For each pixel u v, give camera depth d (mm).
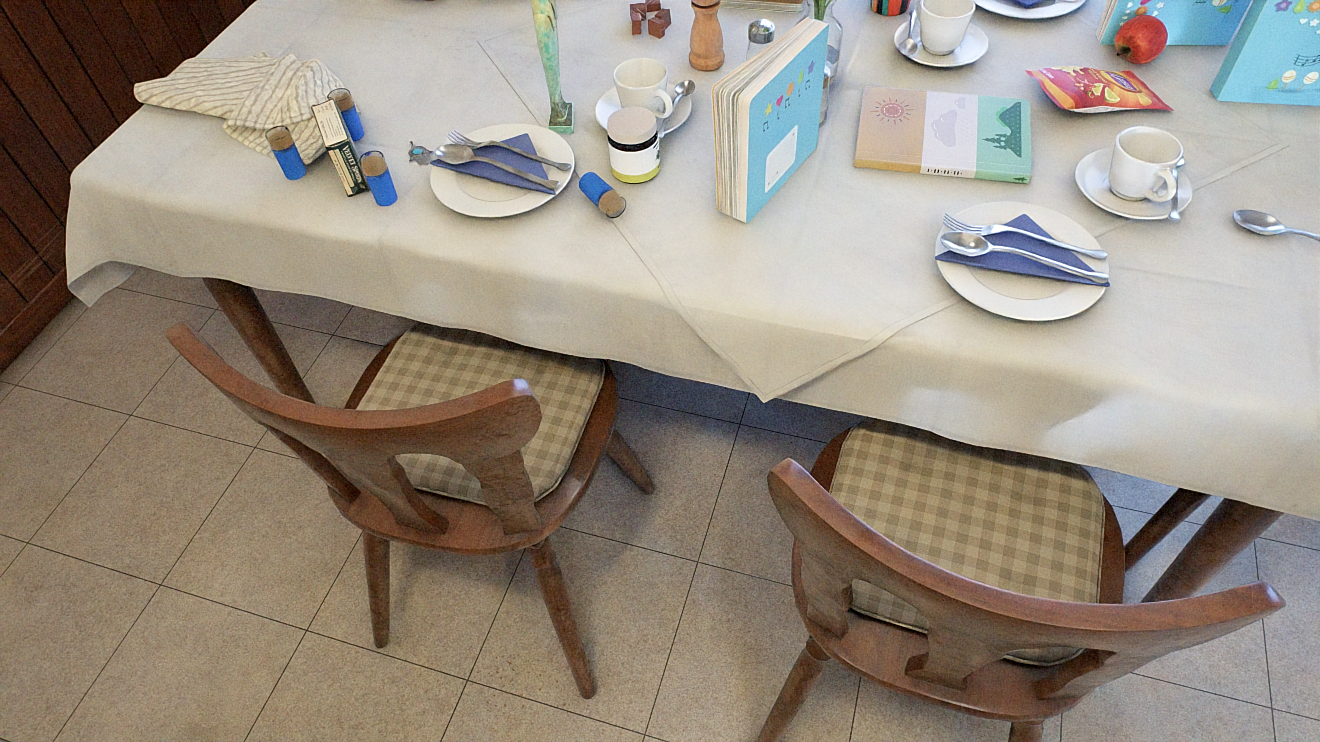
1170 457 1036
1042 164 1202
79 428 1965
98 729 1545
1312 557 1620
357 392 1402
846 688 1521
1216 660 1514
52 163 2098
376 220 1207
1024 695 1056
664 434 1870
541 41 1183
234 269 1337
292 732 1525
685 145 1269
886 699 1505
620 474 1814
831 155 1238
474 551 1223
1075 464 1226
